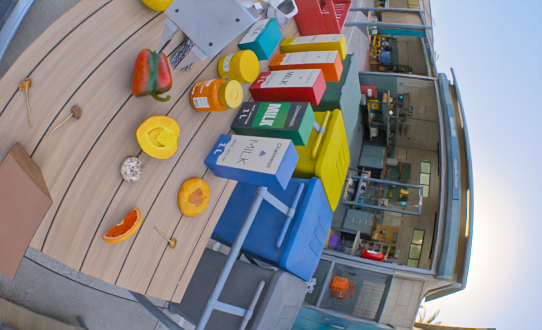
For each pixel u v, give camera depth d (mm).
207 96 464
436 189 6385
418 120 6424
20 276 518
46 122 230
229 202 1277
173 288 506
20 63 160
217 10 260
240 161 524
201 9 260
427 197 6382
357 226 6138
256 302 900
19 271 519
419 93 5621
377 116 7113
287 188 1188
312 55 697
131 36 335
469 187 3006
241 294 945
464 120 3657
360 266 2515
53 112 239
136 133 363
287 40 802
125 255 388
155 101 420
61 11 574
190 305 986
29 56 171
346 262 2607
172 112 463
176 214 507
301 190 1093
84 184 308
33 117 206
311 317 2174
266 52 606
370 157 7207
